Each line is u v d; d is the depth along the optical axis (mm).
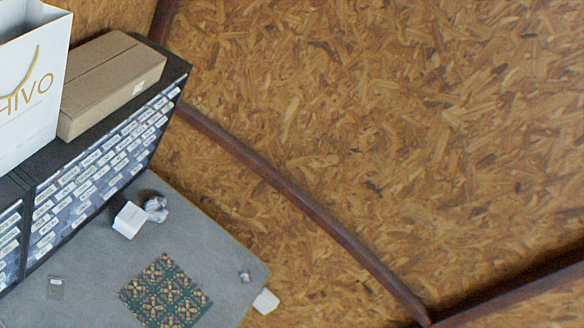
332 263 797
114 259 879
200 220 943
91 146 605
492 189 380
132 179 1008
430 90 422
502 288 395
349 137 615
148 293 828
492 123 344
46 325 789
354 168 637
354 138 606
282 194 805
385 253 647
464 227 453
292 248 893
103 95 565
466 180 421
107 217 946
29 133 516
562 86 229
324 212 744
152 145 949
